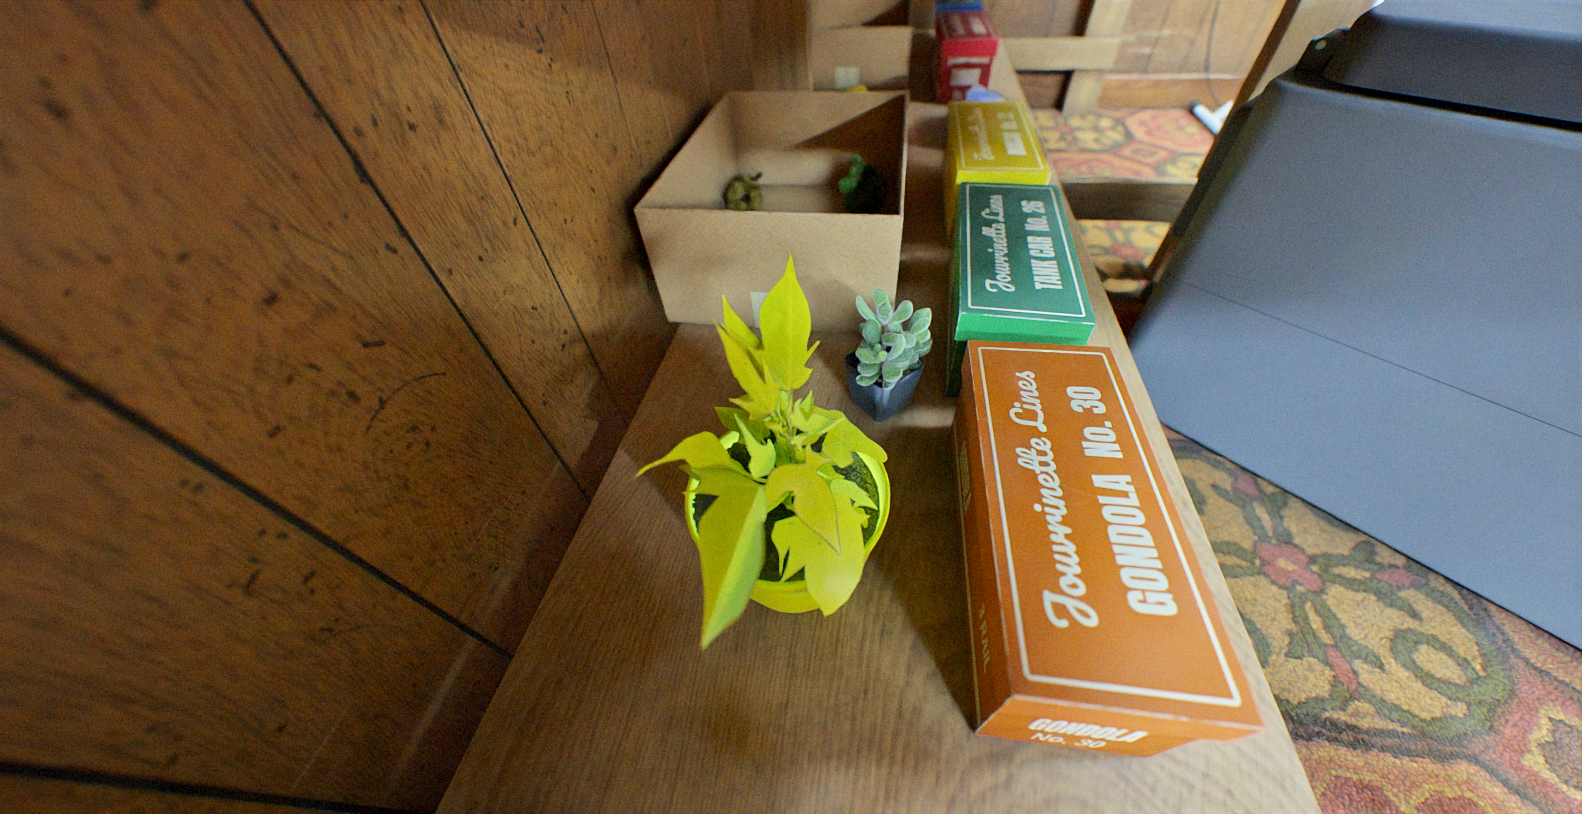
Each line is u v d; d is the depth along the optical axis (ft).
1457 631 1.739
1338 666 1.684
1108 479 0.994
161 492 0.665
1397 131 1.393
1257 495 2.127
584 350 1.591
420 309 1.016
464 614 1.193
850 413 1.599
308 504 0.841
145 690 0.665
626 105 1.721
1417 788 1.464
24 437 0.554
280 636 0.816
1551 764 1.487
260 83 0.733
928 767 0.975
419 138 0.984
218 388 0.714
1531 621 1.710
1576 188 1.228
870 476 1.125
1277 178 1.628
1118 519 0.935
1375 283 1.579
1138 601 0.834
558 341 1.459
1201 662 0.768
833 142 2.491
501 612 1.316
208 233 0.690
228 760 0.760
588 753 1.015
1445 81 1.301
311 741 0.875
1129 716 0.744
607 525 1.366
